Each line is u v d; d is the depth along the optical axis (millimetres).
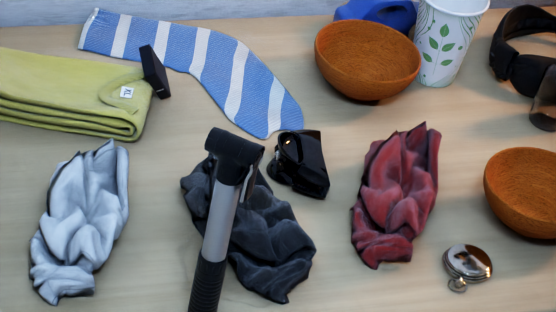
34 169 1518
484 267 1503
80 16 1741
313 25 1811
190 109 1640
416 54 1709
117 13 1750
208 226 1327
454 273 1498
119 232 1425
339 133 1654
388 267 1498
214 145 1274
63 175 1429
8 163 1518
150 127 1603
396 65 1732
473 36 1854
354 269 1486
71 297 1389
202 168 1508
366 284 1473
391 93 1670
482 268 1501
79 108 1554
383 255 1490
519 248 1556
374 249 1485
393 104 1714
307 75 1728
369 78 1731
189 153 1581
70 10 1731
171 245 1467
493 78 1791
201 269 1352
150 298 1406
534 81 1751
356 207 1520
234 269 1456
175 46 1719
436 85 1752
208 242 1334
